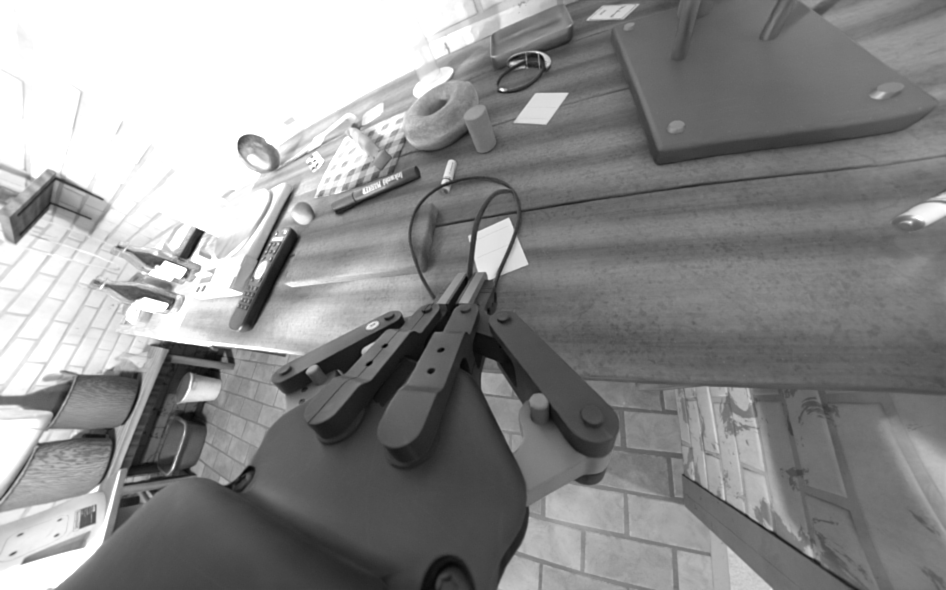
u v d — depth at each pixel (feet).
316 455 0.198
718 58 0.546
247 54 1.366
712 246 0.453
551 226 0.613
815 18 0.480
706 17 0.616
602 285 0.511
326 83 1.538
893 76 0.374
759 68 0.492
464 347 0.272
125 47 1.296
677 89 0.559
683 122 0.509
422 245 0.704
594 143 0.660
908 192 0.346
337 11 1.167
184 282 2.161
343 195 1.104
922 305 0.297
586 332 0.489
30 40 1.283
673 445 2.199
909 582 0.579
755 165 0.470
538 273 0.579
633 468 2.254
